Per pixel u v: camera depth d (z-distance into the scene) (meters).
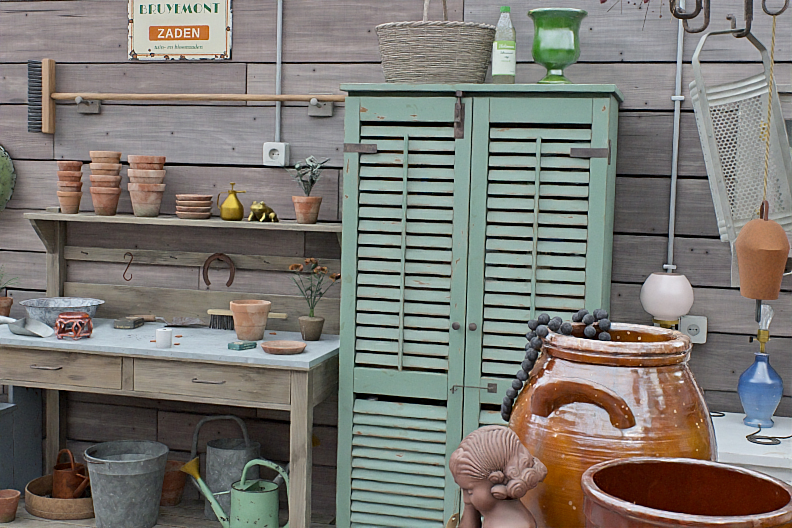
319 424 3.934
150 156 3.774
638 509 1.239
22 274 4.142
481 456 1.457
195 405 3.981
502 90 3.166
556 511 1.552
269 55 3.799
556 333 1.629
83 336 3.598
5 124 4.112
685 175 3.444
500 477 1.450
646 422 1.525
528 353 1.629
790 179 1.627
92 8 3.974
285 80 3.791
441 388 3.297
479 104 3.200
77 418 4.123
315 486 3.873
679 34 3.397
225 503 3.712
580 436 1.536
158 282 3.986
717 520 1.207
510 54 3.271
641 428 1.522
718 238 3.504
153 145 3.948
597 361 1.557
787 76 3.340
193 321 3.871
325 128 3.763
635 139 3.477
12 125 4.104
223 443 3.854
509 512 1.465
